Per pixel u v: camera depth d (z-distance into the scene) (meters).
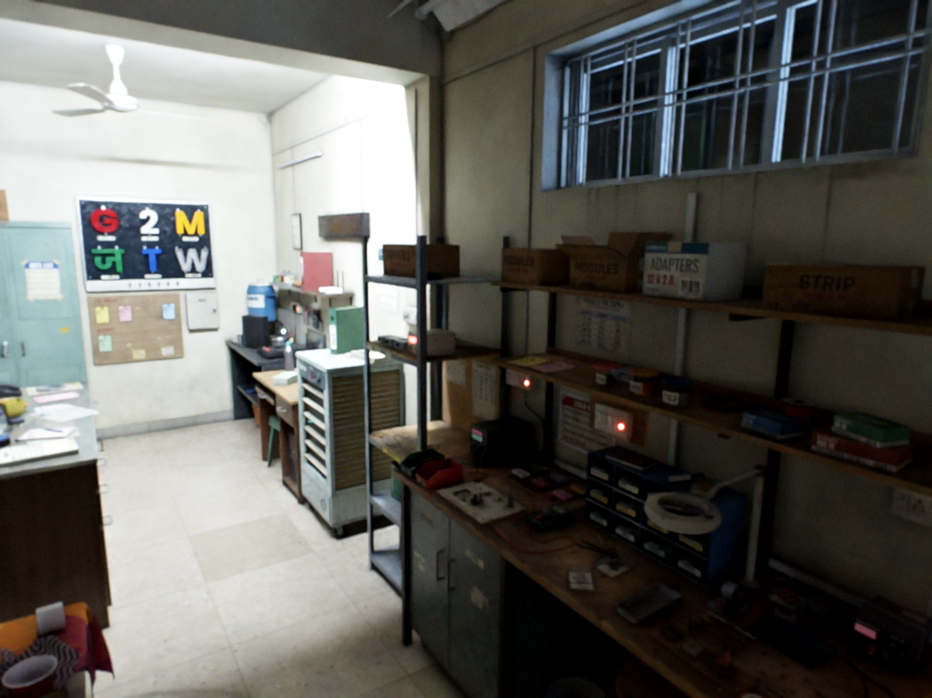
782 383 1.707
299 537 3.672
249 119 5.700
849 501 1.626
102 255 5.182
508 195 2.767
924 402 1.459
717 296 1.606
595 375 2.134
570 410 2.538
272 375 4.704
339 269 4.639
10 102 4.706
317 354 3.819
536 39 2.492
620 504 1.934
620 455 2.015
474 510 2.157
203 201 5.588
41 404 3.485
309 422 3.697
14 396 3.653
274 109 5.580
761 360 1.802
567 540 1.971
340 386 3.494
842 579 1.660
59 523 2.625
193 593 3.082
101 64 4.185
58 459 2.627
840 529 1.653
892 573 1.553
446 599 2.364
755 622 1.546
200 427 5.787
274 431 4.777
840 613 1.595
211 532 3.723
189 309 5.584
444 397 3.377
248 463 4.873
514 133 2.689
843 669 1.385
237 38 2.584
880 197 1.498
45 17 2.347
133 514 3.954
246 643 2.705
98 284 5.172
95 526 2.705
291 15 2.691
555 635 2.205
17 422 3.102
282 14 2.670
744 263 1.645
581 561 1.842
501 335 2.822
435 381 3.432
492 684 2.129
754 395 1.781
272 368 4.893
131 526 3.790
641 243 1.834
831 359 1.632
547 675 2.215
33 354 4.633
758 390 1.818
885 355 1.521
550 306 2.521
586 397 2.453
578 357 2.404
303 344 5.517
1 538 2.515
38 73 4.432
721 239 1.877
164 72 4.371
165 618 2.877
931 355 1.438
